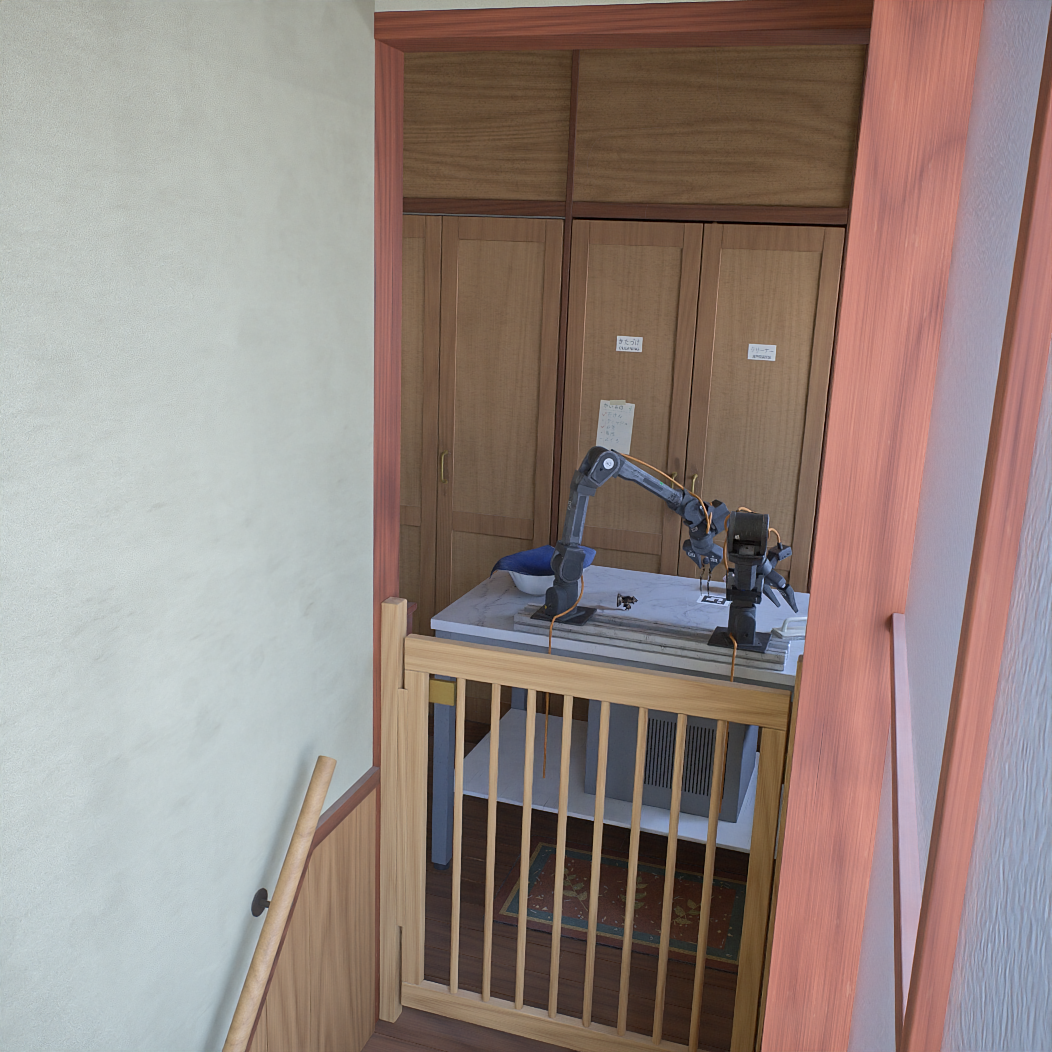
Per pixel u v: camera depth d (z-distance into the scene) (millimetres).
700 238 3152
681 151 3125
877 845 1286
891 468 1254
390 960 2345
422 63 3301
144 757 1468
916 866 737
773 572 2667
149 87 1326
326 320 1816
